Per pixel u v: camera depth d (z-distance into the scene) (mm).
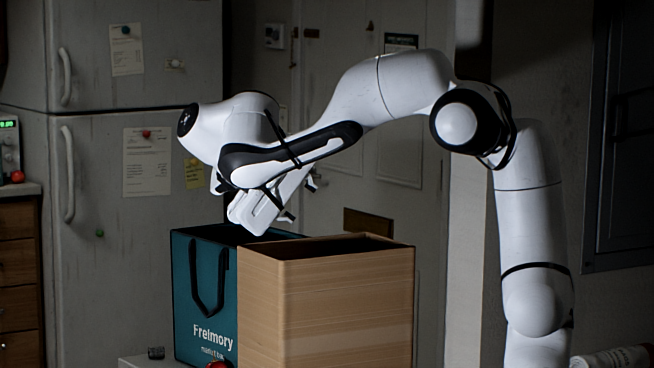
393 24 5521
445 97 2480
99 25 5942
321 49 5937
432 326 5567
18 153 6206
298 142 2600
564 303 2498
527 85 2909
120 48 6006
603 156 3034
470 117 2463
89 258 6150
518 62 2885
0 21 6192
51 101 5932
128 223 6201
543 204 2516
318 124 2595
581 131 3002
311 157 2627
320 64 5964
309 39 6007
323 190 6068
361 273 3015
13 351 6229
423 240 5543
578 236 3061
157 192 6233
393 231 5695
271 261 2961
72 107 5965
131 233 6218
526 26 2875
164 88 6143
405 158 5569
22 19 6068
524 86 2905
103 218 6141
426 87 2537
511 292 2510
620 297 3157
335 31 5845
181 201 6299
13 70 6221
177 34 6117
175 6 6084
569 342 2629
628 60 3006
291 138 2610
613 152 3044
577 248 3067
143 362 3473
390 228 5706
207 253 3303
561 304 2489
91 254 6151
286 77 6187
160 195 6244
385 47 5574
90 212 6106
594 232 3074
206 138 2713
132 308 6300
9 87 6283
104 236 6161
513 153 2507
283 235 3400
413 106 2565
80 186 6059
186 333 3432
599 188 3055
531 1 2867
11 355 6228
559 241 2532
